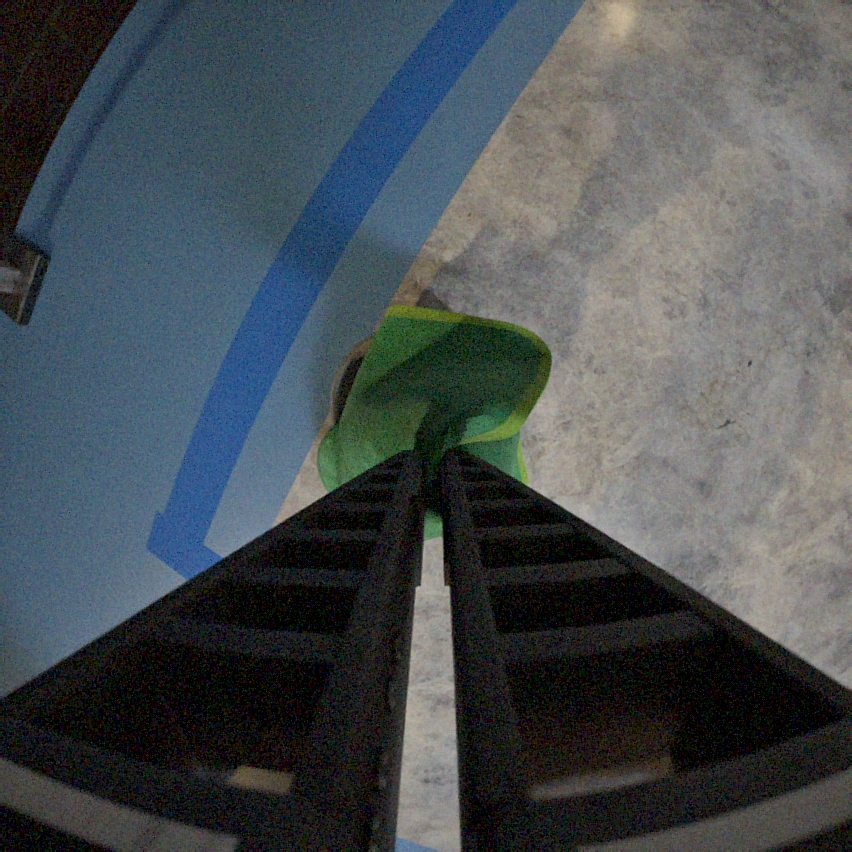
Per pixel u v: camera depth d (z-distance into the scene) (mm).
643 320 201
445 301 209
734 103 177
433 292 208
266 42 195
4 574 267
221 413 226
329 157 203
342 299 213
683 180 188
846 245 181
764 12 162
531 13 181
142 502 239
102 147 211
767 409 201
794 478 204
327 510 59
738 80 174
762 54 168
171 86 202
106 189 214
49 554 256
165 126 206
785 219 184
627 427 209
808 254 186
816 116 171
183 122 205
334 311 214
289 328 217
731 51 171
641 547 217
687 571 217
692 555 215
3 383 240
